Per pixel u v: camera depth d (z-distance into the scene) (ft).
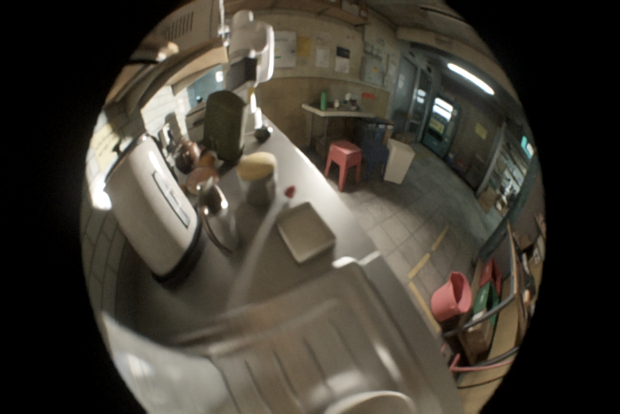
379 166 7.098
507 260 1.631
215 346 0.442
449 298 2.231
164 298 0.504
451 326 2.377
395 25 2.997
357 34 3.629
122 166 0.166
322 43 3.775
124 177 0.191
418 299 3.089
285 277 0.698
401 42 4.001
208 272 0.667
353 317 0.599
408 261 3.824
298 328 0.566
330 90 5.666
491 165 4.670
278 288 0.662
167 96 1.032
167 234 0.483
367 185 5.936
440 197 6.059
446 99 6.754
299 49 3.733
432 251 4.019
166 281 0.512
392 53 4.663
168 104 1.138
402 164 5.466
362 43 4.067
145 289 0.479
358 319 0.592
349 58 4.627
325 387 0.401
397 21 2.488
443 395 0.213
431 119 9.436
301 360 0.480
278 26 2.633
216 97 0.781
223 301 0.589
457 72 3.215
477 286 2.486
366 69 5.001
